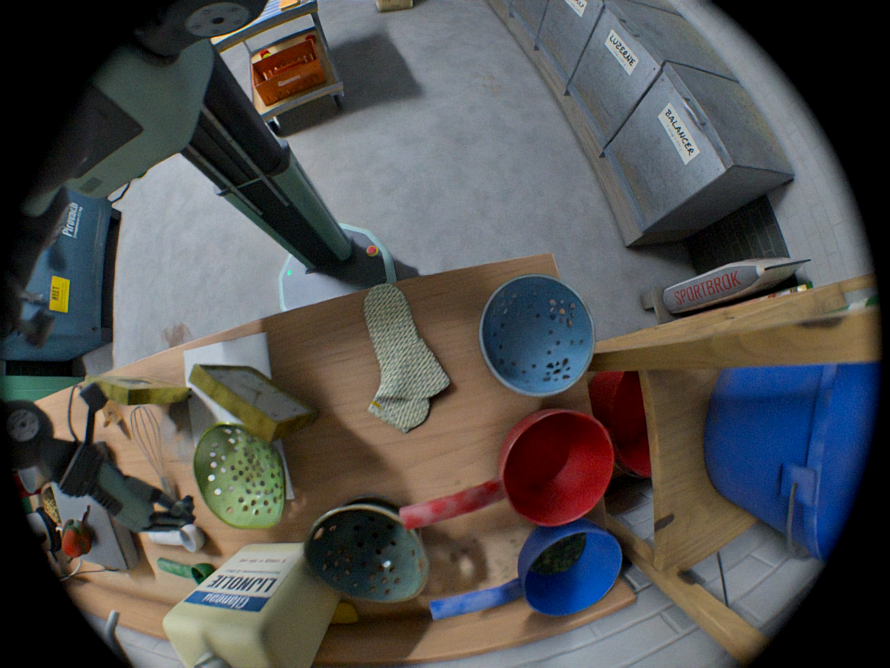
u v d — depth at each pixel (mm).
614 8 683
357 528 420
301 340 458
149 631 307
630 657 236
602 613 325
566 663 265
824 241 595
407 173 1434
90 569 402
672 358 291
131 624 309
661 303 1273
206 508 431
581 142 1442
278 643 219
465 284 466
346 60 1526
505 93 1493
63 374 1257
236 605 243
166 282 1387
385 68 1513
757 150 608
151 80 149
